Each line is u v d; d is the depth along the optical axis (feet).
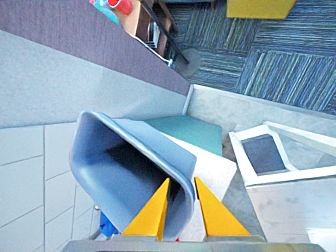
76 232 1.488
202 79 3.821
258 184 1.065
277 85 3.103
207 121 3.925
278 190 0.987
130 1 2.270
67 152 1.058
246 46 3.257
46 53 0.758
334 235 0.862
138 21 2.347
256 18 2.972
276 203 1.005
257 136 2.937
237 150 2.017
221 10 3.378
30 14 0.655
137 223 0.293
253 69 3.261
